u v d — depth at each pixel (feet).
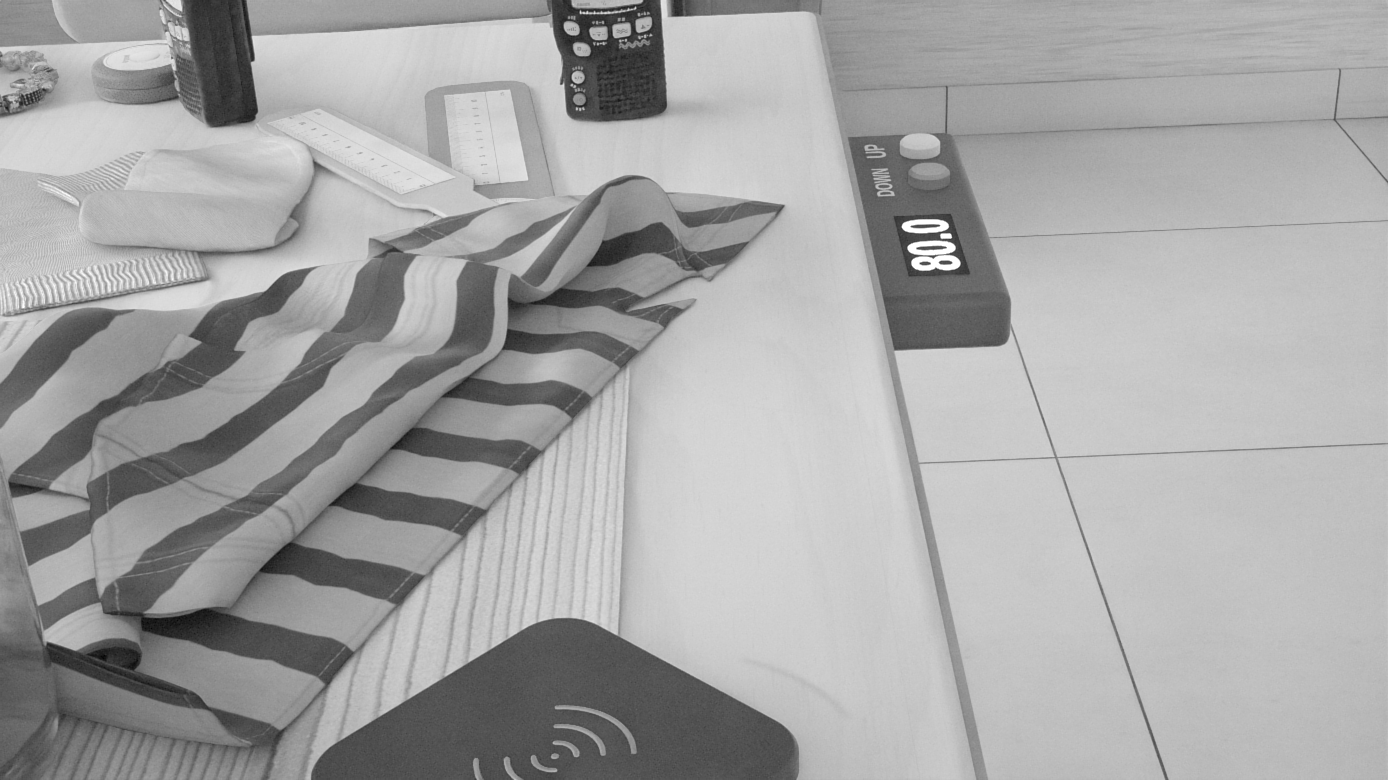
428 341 2.155
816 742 1.552
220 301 2.229
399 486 1.910
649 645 1.678
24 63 3.099
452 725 1.544
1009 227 8.917
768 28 3.171
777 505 1.871
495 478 1.909
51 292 2.356
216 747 1.573
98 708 1.564
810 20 3.202
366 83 3.013
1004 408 7.422
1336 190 9.135
